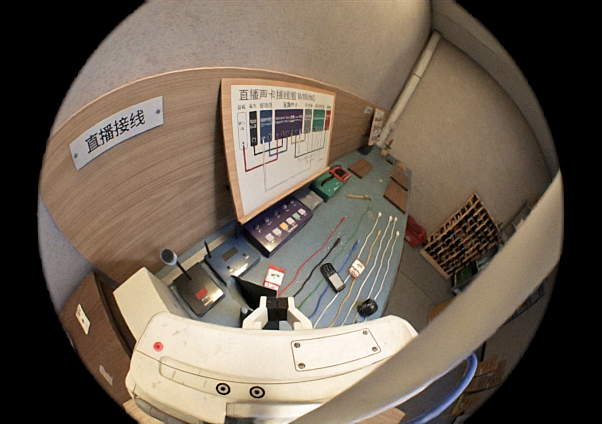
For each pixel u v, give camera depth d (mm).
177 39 82
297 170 513
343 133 851
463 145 1215
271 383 54
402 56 657
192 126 220
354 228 718
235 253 438
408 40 502
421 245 2171
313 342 83
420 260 1938
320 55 313
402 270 1713
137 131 135
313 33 230
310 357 72
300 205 631
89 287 97
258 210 421
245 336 82
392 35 384
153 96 122
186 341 64
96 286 114
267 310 123
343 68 425
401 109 1455
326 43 282
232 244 453
